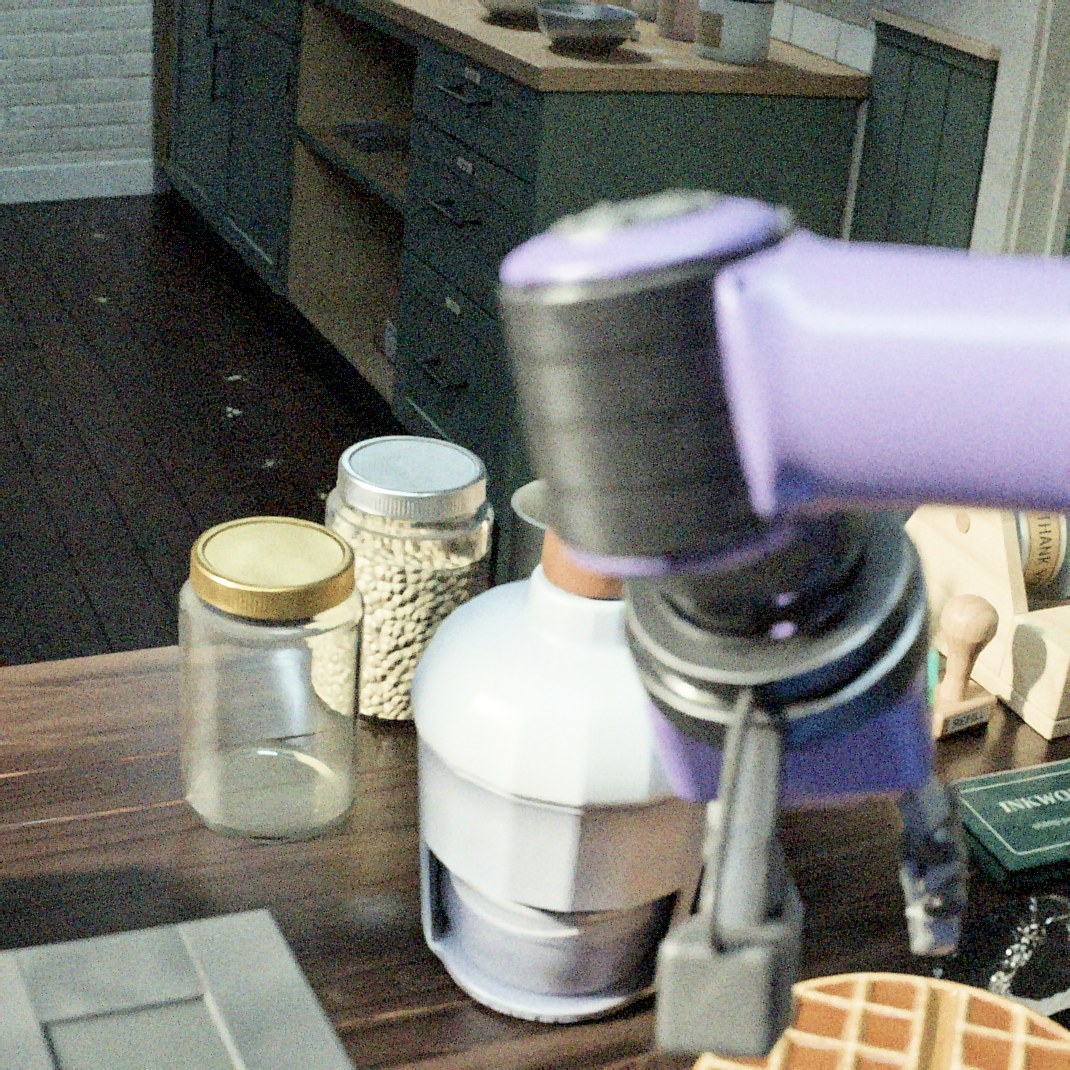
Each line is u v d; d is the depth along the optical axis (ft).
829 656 1.192
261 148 13.498
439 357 10.608
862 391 0.837
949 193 9.166
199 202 15.239
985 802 2.747
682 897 2.241
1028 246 8.834
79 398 12.075
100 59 16.234
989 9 8.696
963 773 2.935
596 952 2.248
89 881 2.442
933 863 1.454
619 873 2.121
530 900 2.139
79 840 2.527
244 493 10.913
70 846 2.511
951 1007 2.182
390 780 2.765
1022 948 2.314
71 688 2.908
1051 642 3.028
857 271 0.858
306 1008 1.635
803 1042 2.094
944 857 1.445
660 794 2.067
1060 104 8.537
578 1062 2.211
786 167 9.739
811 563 1.174
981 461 0.823
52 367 12.568
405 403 11.140
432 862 2.371
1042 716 3.063
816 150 9.777
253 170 13.741
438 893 2.426
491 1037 2.240
